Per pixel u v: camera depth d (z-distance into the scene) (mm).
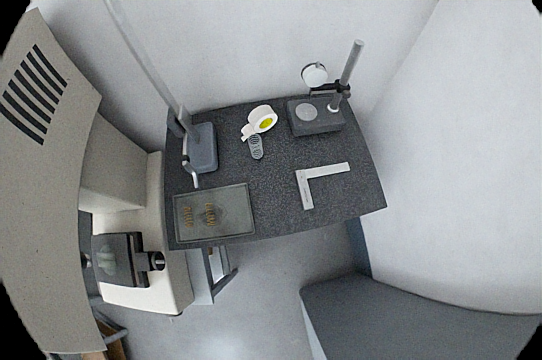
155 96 429
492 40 134
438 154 431
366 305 617
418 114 483
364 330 434
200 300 575
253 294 1110
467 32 194
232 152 488
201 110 551
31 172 89
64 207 162
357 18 325
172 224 416
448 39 264
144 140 599
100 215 500
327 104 504
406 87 502
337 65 481
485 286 209
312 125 477
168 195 441
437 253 444
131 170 476
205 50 352
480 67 206
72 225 173
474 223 300
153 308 408
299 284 1146
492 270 202
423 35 341
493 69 170
